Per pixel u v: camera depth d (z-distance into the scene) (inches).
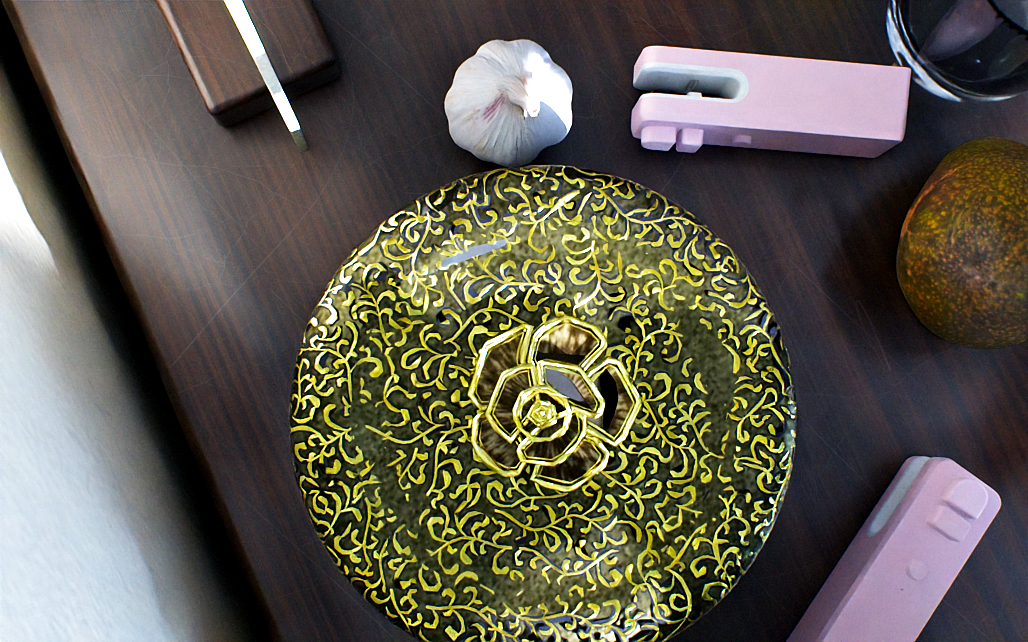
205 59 17.73
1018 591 18.83
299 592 17.95
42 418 14.02
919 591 17.48
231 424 18.13
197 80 17.71
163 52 18.64
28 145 19.14
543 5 19.21
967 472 17.73
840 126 18.07
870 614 17.39
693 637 18.35
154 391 20.48
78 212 20.64
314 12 18.00
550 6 19.22
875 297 19.14
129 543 15.28
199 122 18.57
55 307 16.62
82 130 18.41
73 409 15.39
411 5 19.04
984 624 18.73
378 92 18.85
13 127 18.68
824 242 19.17
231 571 20.37
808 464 18.77
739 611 18.44
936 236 16.82
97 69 18.53
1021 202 16.36
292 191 18.57
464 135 17.83
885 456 18.88
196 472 21.00
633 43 19.26
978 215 16.48
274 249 18.46
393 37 18.96
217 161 18.53
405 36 18.98
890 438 18.92
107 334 18.92
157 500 17.57
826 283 19.10
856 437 18.88
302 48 17.86
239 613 19.62
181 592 16.71
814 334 19.00
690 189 19.09
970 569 18.80
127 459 16.91
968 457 18.99
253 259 18.41
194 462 21.19
